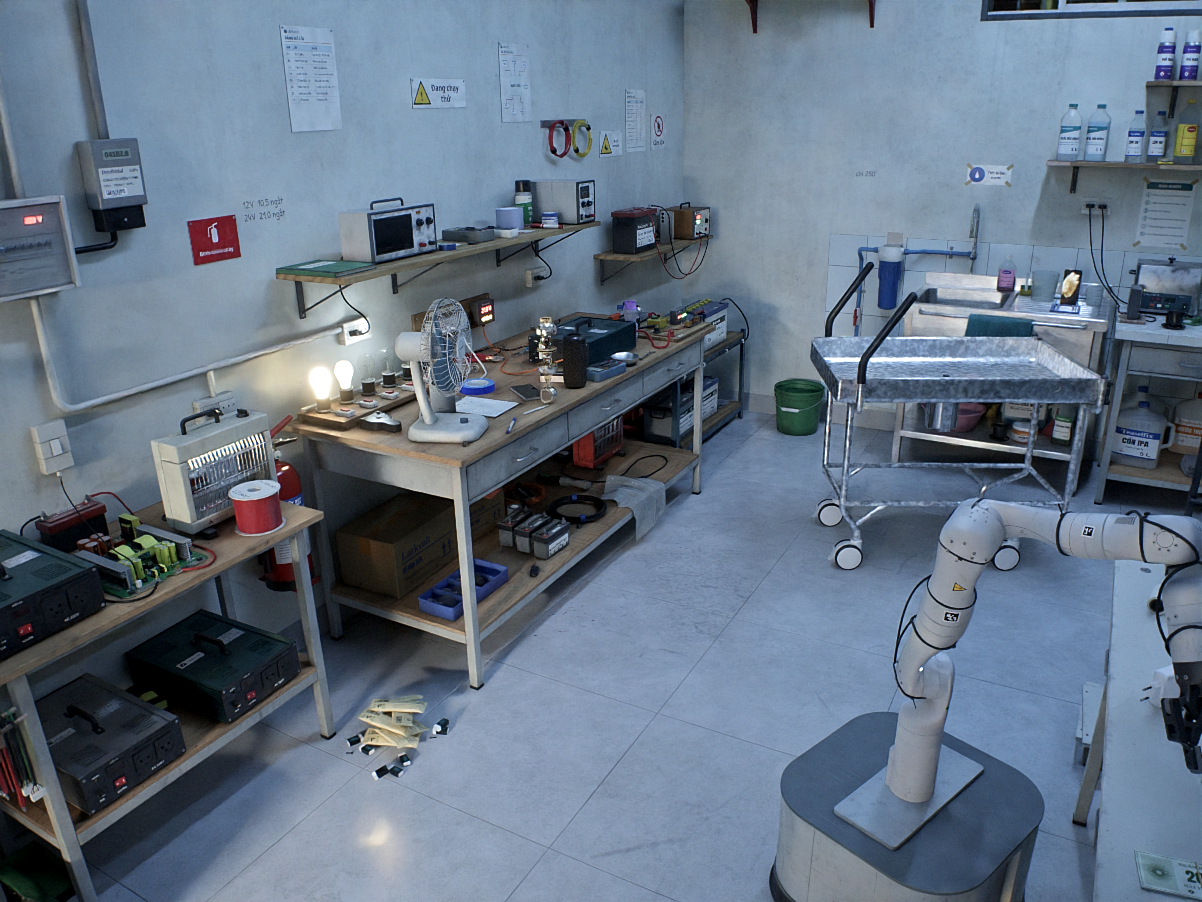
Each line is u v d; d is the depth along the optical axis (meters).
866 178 4.528
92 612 1.846
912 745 1.800
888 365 3.557
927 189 4.401
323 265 2.640
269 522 2.216
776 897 1.969
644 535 3.753
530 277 3.797
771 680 2.779
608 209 4.336
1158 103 3.807
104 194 2.092
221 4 2.341
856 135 4.484
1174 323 3.616
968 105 4.188
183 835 2.199
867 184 4.535
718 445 4.735
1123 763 1.294
